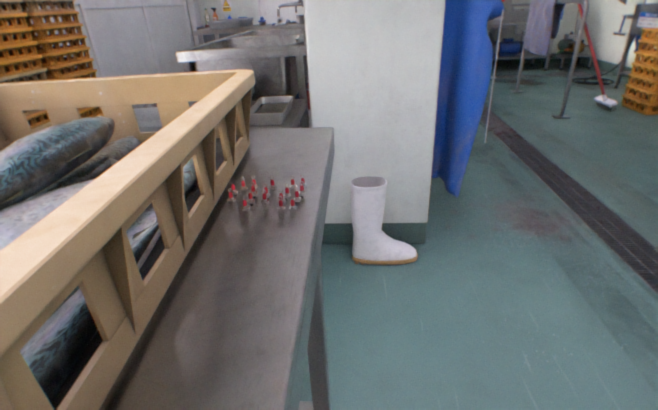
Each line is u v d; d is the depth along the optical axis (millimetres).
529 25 4008
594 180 2317
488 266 1644
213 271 300
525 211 2035
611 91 4250
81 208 172
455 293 1507
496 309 1418
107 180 199
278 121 1476
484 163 2634
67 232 153
